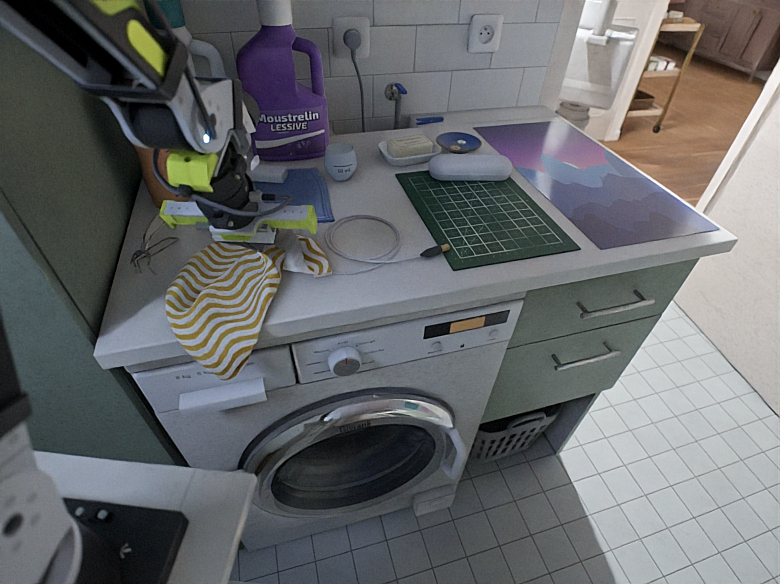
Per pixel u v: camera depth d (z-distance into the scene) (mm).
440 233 688
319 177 814
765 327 1497
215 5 807
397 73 992
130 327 529
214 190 417
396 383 758
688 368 1634
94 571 267
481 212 737
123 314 545
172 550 316
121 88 295
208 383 614
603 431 1430
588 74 1833
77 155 555
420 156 849
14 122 420
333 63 938
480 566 1128
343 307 565
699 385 1576
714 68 4921
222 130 382
